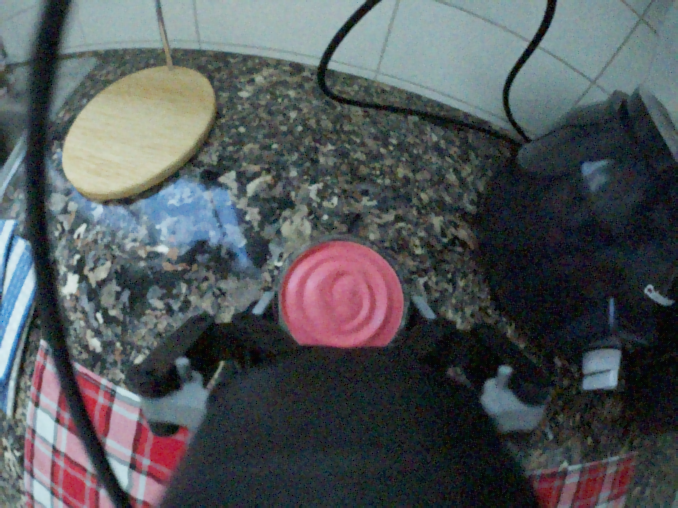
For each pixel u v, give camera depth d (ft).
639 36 0.455
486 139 0.976
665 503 0.508
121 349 0.589
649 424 0.534
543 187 0.551
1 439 0.391
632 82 0.607
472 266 0.787
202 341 0.397
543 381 0.284
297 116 0.887
